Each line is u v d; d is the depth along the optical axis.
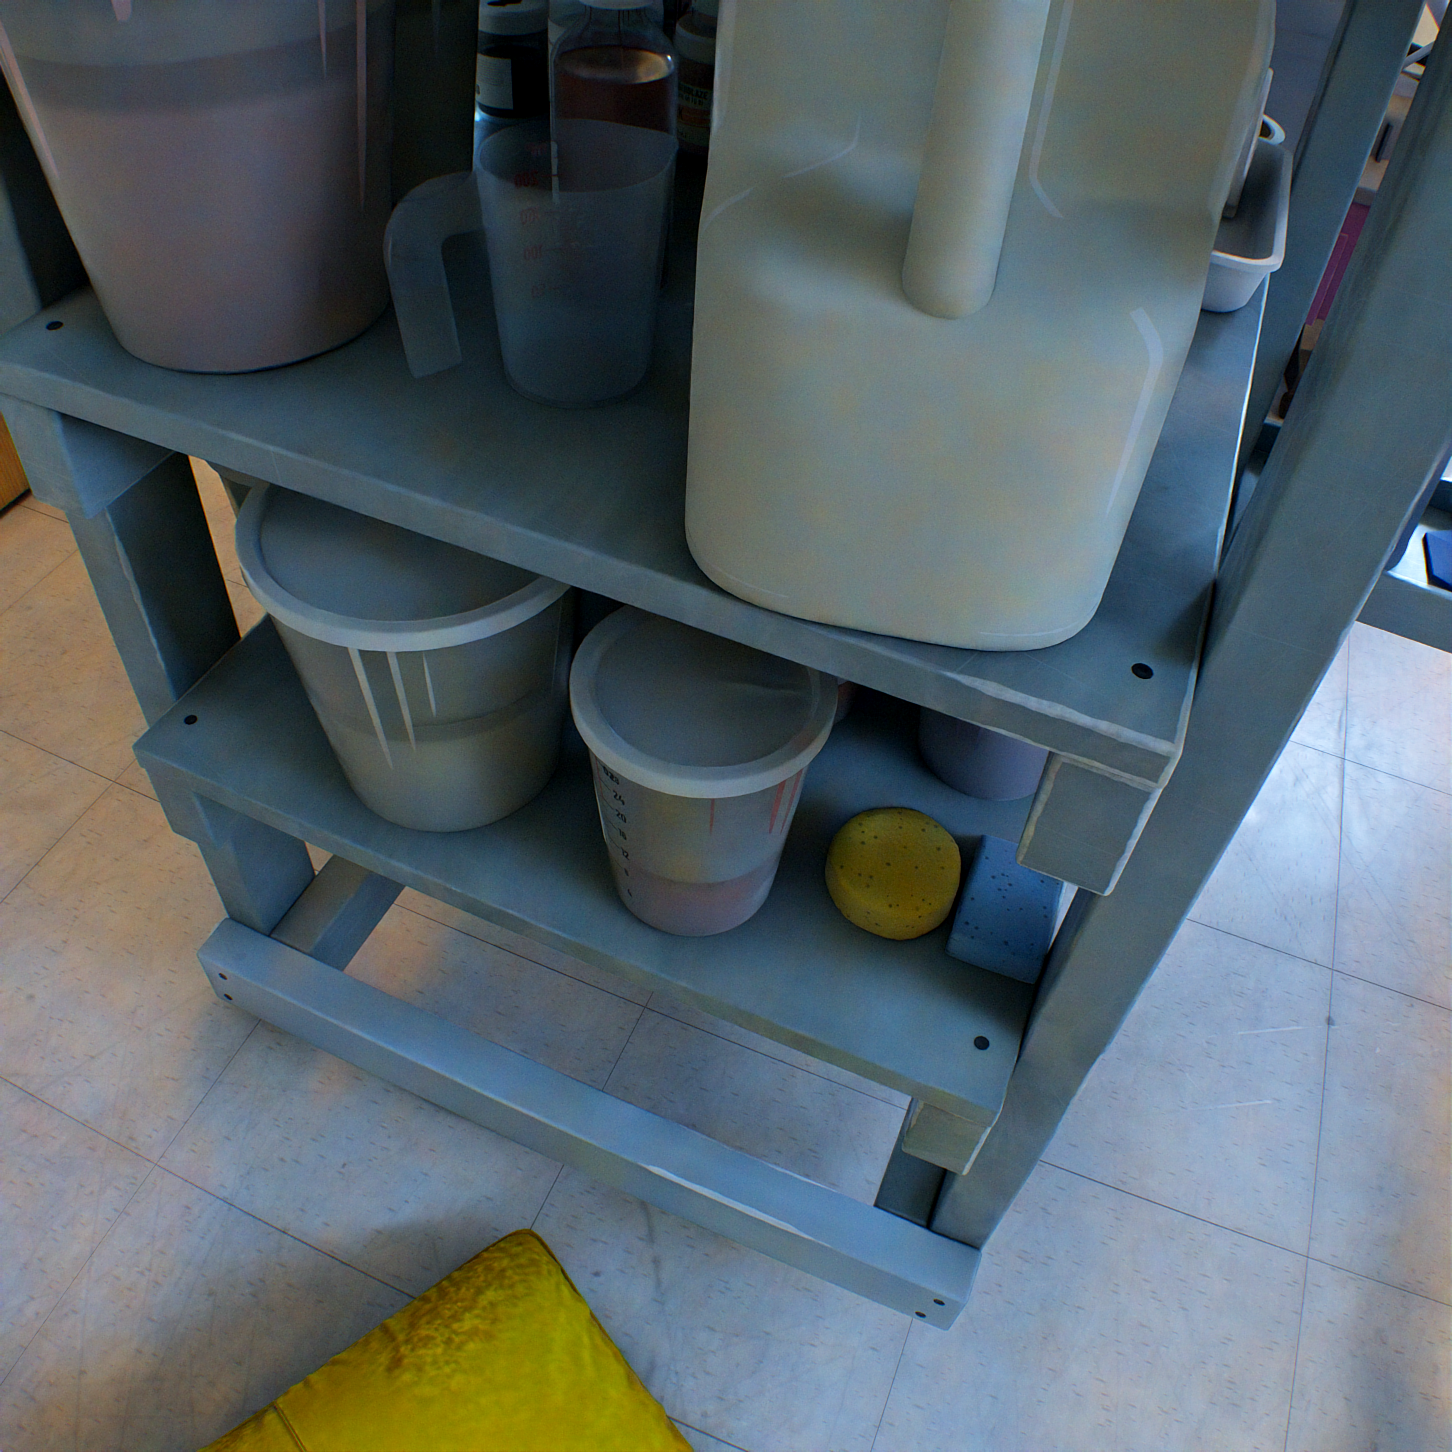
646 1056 1.042
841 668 0.408
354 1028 0.825
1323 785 1.328
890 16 0.310
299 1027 0.864
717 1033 1.063
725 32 0.324
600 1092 0.809
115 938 1.071
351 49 0.413
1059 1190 0.985
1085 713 0.384
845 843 0.625
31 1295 0.849
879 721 0.725
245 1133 0.959
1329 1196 0.994
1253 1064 1.079
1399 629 0.758
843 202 0.333
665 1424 0.788
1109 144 0.324
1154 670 0.400
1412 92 1.608
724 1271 0.920
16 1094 0.958
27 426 0.504
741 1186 0.772
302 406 0.467
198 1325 0.851
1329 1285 0.940
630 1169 0.790
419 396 0.477
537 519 0.428
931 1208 0.773
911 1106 0.822
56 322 0.500
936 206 0.296
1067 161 0.329
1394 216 0.292
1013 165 0.290
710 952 0.606
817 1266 0.780
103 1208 0.903
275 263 0.447
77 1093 0.965
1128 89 0.312
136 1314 0.851
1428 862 1.262
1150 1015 1.108
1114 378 0.320
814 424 0.343
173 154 0.399
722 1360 0.873
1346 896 1.222
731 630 0.417
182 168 0.404
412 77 0.550
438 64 0.554
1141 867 0.472
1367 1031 1.111
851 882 0.610
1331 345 0.337
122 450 0.540
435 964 1.086
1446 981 1.156
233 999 0.884
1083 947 0.518
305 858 0.890
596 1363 0.796
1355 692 1.439
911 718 0.729
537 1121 0.797
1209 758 0.423
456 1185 0.948
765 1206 0.764
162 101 0.383
